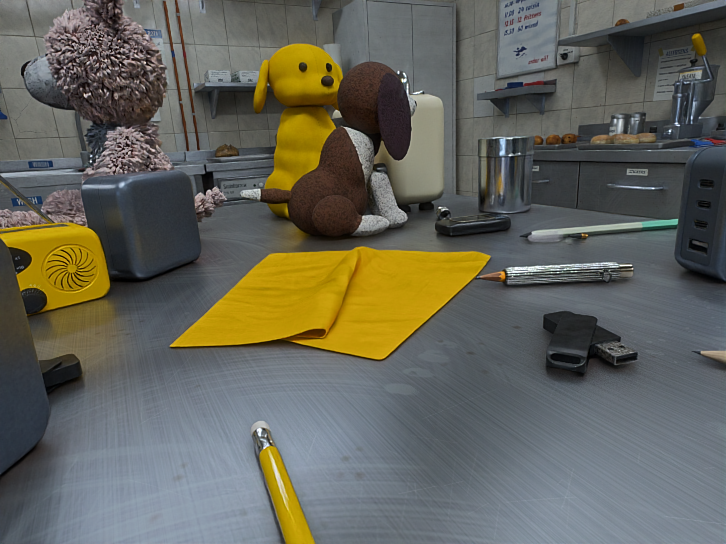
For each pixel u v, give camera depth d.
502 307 0.303
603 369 0.221
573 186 1.929
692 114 1.960
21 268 0.330
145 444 0.185
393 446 0.175
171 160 3.032
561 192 1.984
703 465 0.159
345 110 0.526
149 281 0.406
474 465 0.163
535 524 0.138
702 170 0.324
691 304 0.291
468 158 3.460
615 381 0.211
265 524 0.144
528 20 2.799
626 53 2.230
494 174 0.615
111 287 0.395
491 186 0.621
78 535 0.145
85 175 0.545
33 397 0.185
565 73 2.656
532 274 0.336
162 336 0.288
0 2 2.535
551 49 2.696
